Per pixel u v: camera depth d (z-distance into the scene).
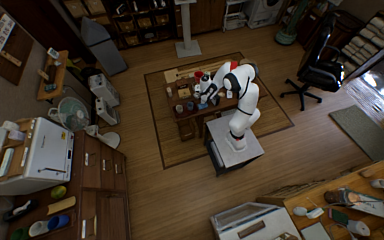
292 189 1.330
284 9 3.119
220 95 1.484
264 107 2.262
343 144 1.949
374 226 0.917
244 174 1.796
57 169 0.933
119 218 1.378
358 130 2.031
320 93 2.366
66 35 2.336
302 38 2.892
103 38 2.151
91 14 2.367
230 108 1.551
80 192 0.981
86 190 1.057
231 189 1.719
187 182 1.768
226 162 1.199
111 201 1.332
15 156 0.796
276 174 1.787
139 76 2.650
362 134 1.999
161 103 2.347
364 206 0.926
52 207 0.930
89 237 0.959
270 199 1.327
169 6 2.615
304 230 0.909
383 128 2.045
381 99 2.281
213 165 1.748
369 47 2.048
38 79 1.439
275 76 2.569
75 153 1.111
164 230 1.546
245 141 1.208
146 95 2.433
